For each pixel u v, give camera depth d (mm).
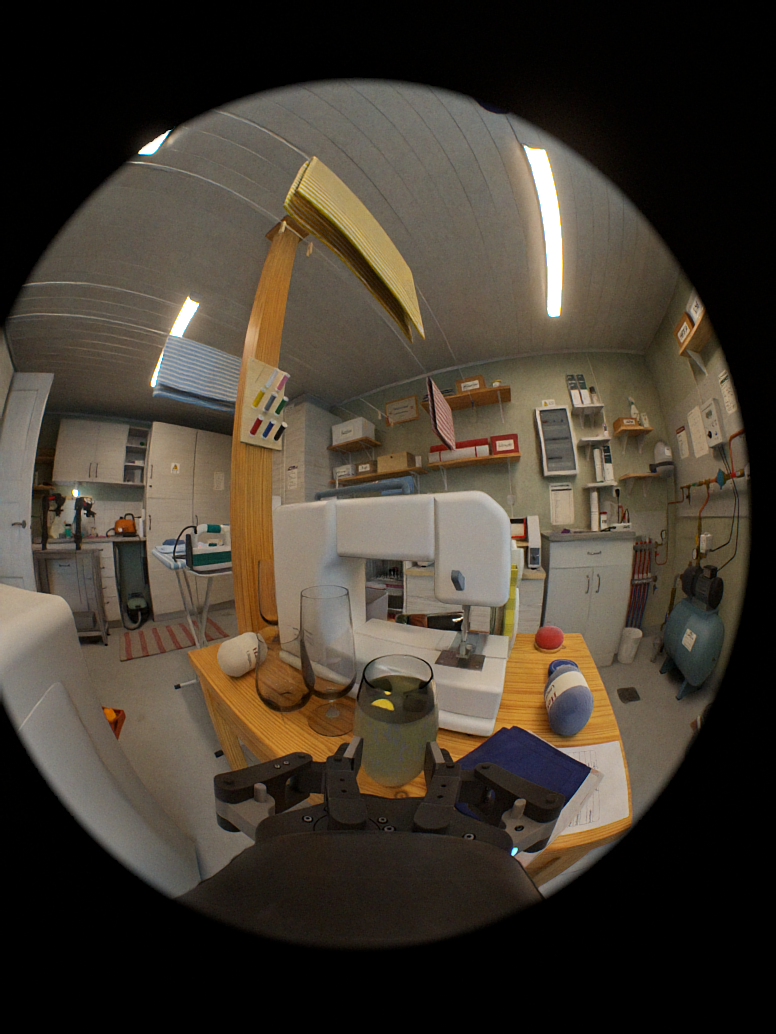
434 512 278
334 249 304
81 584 1246
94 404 1462
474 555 247
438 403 1399
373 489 337
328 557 357
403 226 695
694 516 439
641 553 932
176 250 558
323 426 2459
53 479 1066
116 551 1680
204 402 935
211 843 236
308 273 1000
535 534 1220
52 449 1061
